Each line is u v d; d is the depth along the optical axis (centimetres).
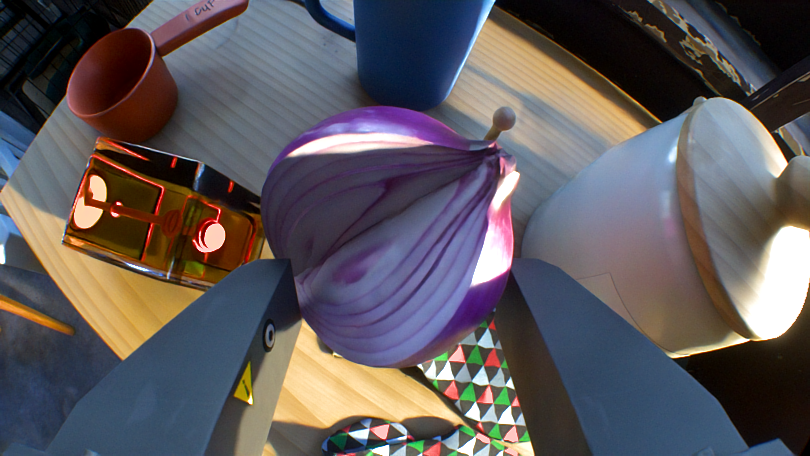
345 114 8.1
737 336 11.6
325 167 8.0
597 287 16.9
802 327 40.7
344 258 9.9
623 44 33.1
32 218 22.6
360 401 22.9
